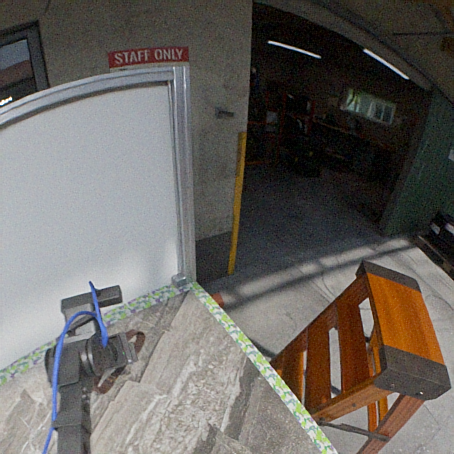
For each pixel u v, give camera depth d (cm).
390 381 64.1
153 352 78.1
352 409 83.7
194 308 85.3
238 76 71.1
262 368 75.7
